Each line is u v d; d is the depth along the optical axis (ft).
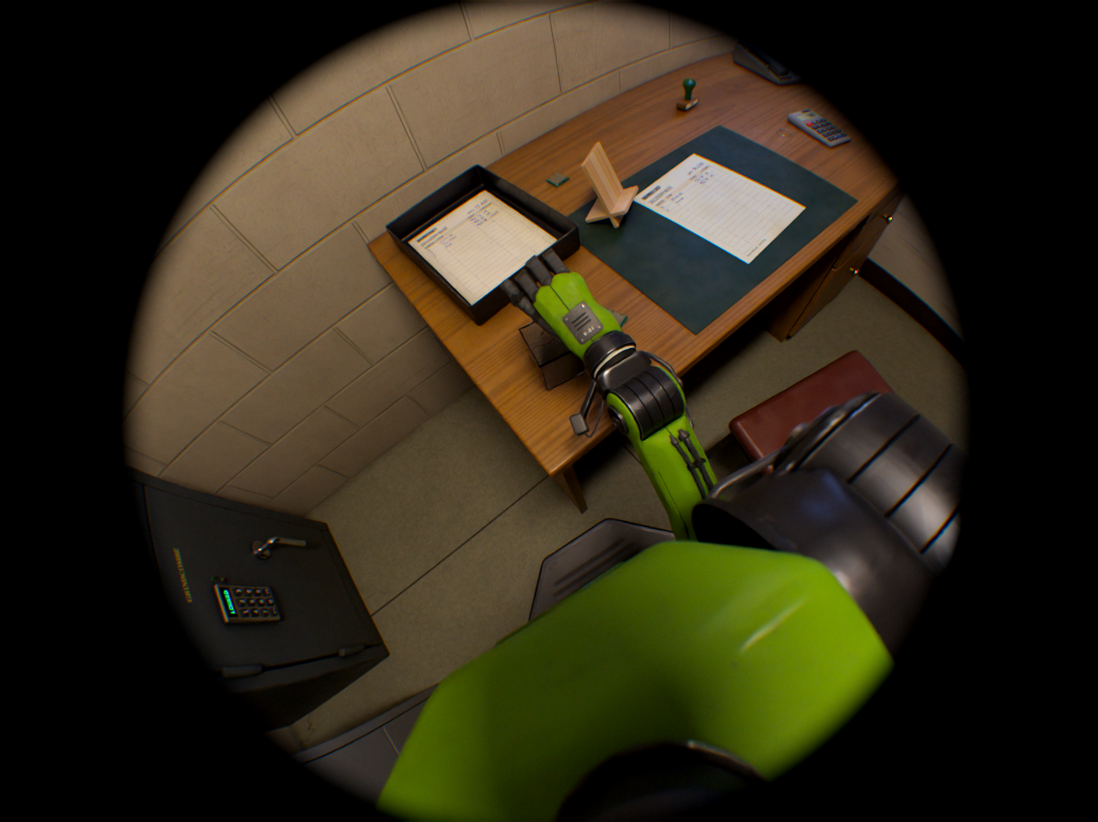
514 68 2.409
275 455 3.634
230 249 2.141
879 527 0.422
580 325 1.408
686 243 2.216
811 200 2.217
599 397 1.918
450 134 2.527
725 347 4.609
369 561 4.276
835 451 0.523
